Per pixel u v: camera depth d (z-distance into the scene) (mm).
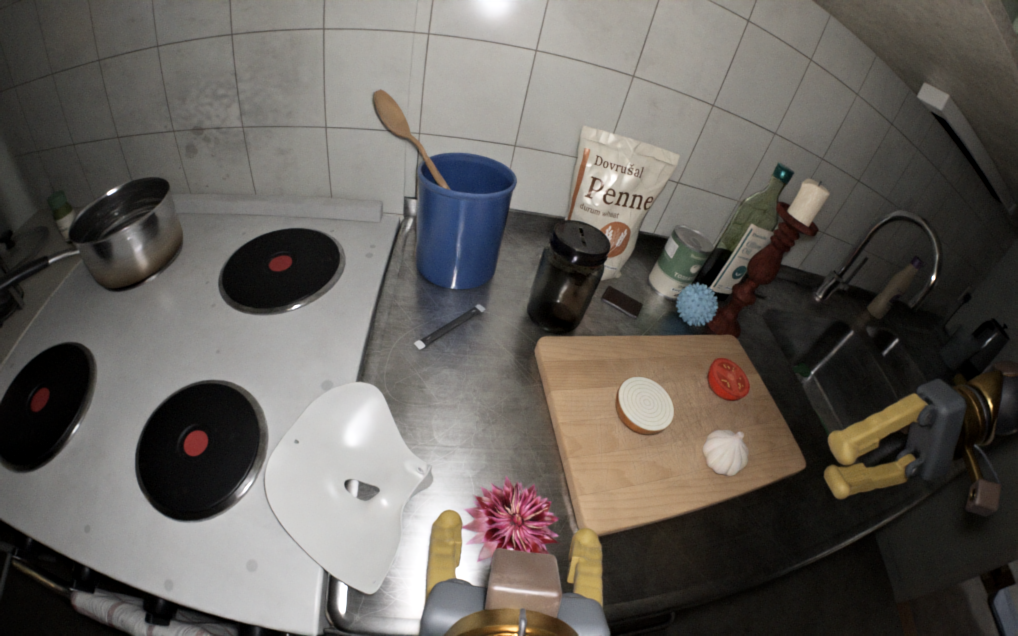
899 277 712
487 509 295
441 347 439
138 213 434
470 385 411
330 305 446
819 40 385
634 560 305
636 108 500
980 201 569
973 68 171
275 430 321
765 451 396
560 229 423
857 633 869
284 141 489
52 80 274
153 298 382
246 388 342
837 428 705
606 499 327
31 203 418
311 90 440
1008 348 713
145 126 407
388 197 589
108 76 321
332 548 255
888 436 577
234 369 352
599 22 406
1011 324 703
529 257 599
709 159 562
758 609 980
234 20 337
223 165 496
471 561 284
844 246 711
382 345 423
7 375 223
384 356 413
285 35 373
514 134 527
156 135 425
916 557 942
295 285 446
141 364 317
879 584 1024
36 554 162
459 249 459
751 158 557
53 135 342
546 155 556
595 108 500
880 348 819
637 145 453
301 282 452
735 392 419
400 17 385
